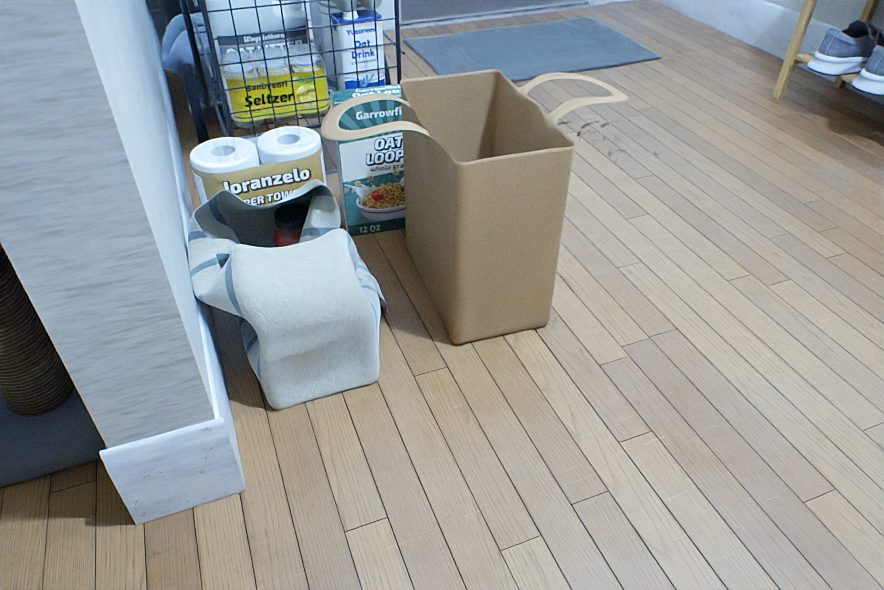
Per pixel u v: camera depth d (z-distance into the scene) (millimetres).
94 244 598
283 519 839
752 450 927
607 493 872
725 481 887
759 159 1604
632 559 800
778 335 1113
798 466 907
